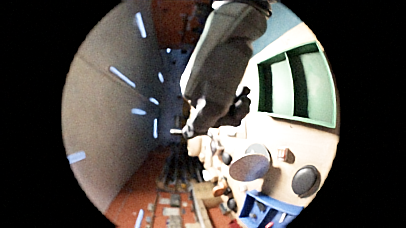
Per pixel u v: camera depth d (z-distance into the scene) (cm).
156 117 572.7
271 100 20.9
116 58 111.4
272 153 18.7
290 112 14.2
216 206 127.9
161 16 158.5
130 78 208.4
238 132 38.0
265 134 23.0
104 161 92.3
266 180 17.1
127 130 222.6
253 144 26.8
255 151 25.1
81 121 42.5
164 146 620.7
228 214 95.3
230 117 11.2
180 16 179.5
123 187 122.3
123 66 153.3
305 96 9.2
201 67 6.6
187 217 94.4
